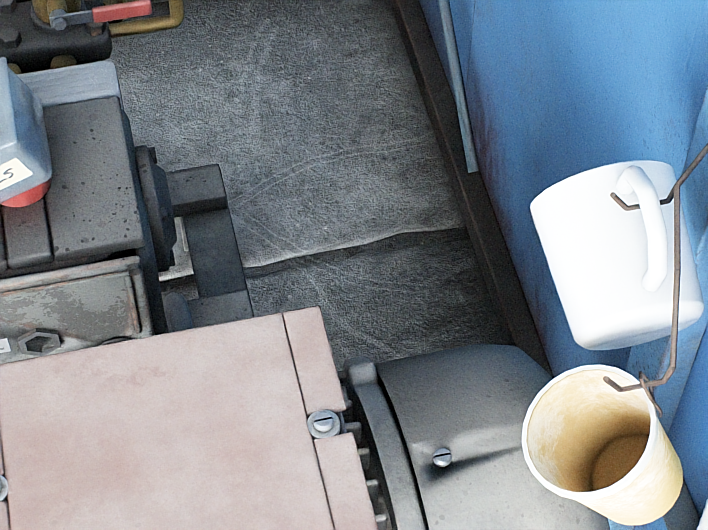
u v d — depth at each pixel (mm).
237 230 1227
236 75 1326
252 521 619
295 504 623
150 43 1348
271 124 1293
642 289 630
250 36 1353
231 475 631
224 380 658
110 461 634
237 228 1228
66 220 937
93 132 979
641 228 637
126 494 625
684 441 856
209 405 650
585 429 662
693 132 759
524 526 687
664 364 810
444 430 709
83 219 937
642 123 830
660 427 622
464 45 1206
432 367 753
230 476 631
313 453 637
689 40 743
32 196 939
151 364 662
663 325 654
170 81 1322
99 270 925
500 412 716
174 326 712
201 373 660
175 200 1096
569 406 647
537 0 985
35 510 621
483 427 710
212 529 616
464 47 1207
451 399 724
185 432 643
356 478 630
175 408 649
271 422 646
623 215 638
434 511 686
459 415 716
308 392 655
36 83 1009
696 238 726
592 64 897
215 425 645
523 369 744
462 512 687
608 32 859
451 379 738
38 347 977
